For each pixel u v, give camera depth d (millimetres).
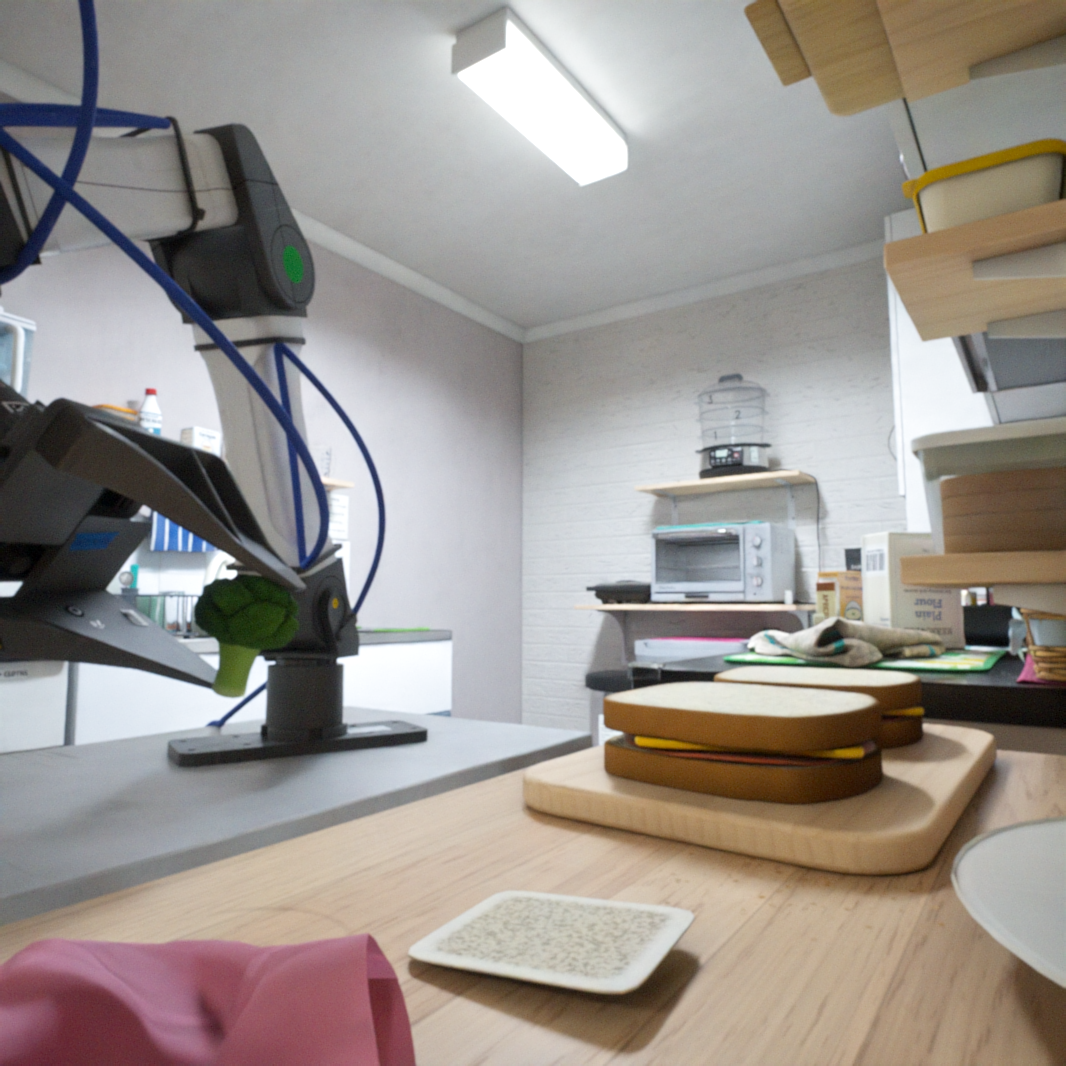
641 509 3469
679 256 3069
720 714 293
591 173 2278
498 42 1762
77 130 333
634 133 2264
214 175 475
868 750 308
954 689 654
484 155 2377
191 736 664
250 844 388
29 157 330
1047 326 564
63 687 1544
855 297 2998
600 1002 166
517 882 238
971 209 492
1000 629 1174
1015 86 748
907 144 843
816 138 2283
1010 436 461
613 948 177
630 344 3577
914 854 245
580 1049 148
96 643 309
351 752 595
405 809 324
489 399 3685
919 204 538
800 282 3133
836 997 167
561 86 1960
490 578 3611
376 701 2260
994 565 445
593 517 3616
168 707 1731
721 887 234
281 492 559
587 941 182
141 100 2107
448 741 645
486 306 3588
